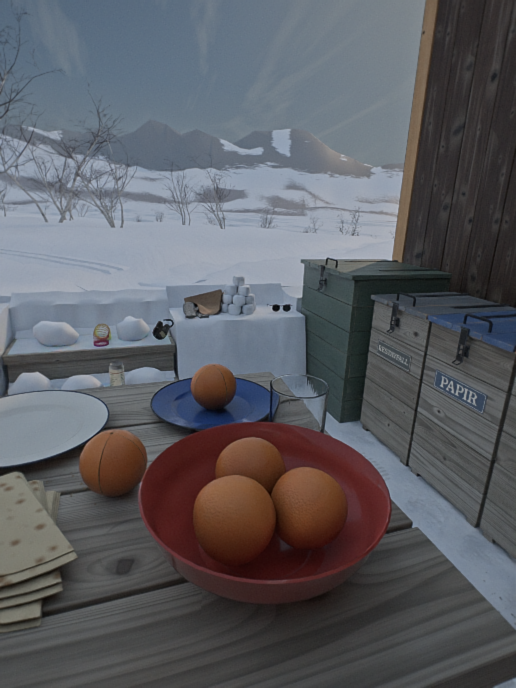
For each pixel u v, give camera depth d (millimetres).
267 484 412
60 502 474
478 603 372
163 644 327
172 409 675
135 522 449
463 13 2132
